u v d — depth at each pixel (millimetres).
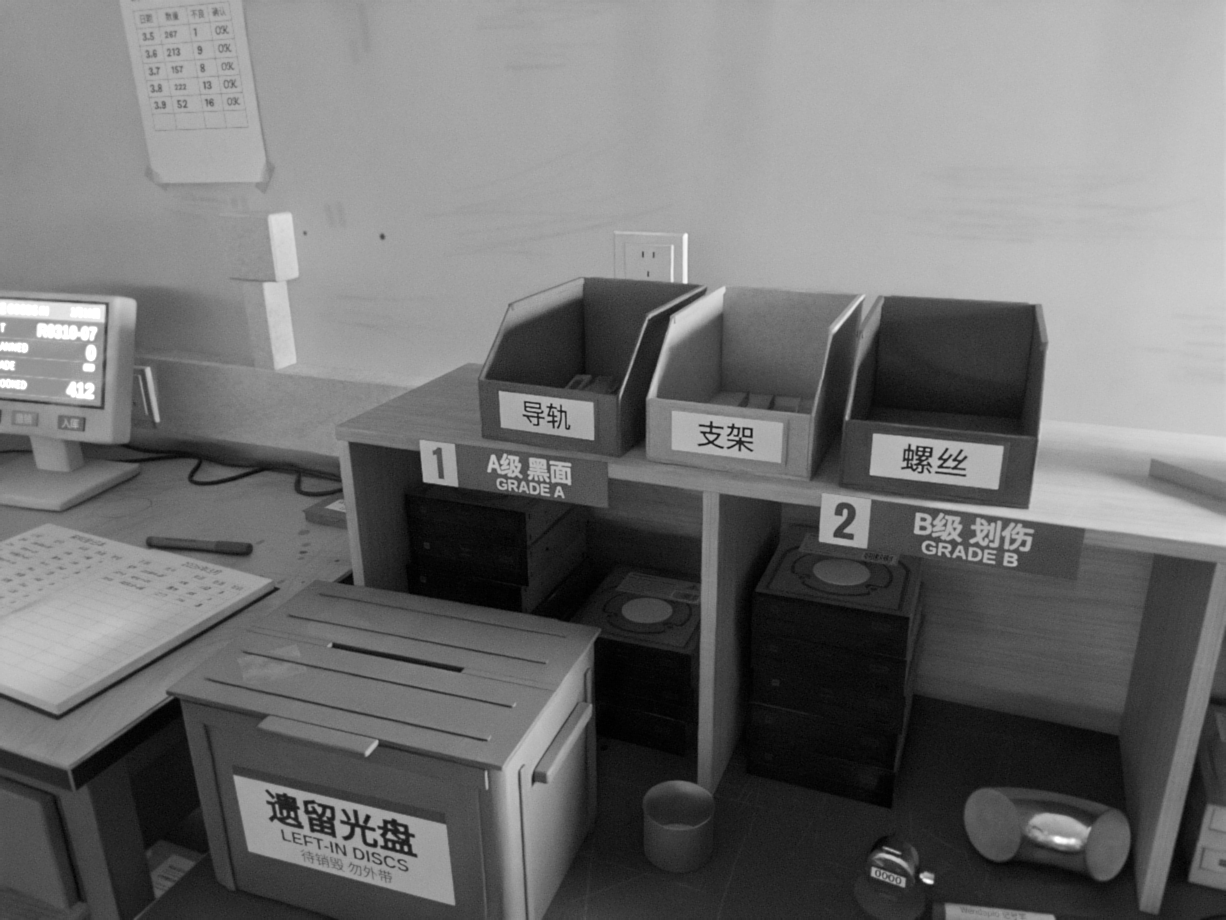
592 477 895
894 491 807
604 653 1024
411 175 1244
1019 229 993
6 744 826
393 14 1181
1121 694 1039
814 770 971
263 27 1256
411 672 819
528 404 916
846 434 806
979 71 961
